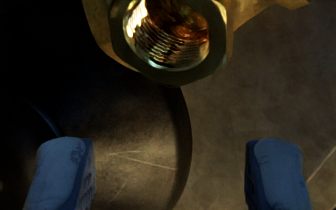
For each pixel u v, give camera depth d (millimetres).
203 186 423
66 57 402
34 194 196
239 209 418
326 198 440
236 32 390
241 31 388
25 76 406
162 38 351
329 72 376
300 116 388
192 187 426
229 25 325
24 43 412
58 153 208
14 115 374
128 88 398
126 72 398
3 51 418
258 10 349
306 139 391
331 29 370
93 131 398
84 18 404
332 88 378
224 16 318
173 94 404
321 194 441
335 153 431
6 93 374
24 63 408
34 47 408
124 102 398
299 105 387
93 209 417
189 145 414
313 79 380
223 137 409
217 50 326
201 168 420
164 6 390
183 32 356
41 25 410
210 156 416
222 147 411
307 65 379
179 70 337
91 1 363
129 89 398
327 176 436
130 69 398
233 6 335
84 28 403
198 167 421
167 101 400
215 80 402
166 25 356
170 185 411
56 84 400
